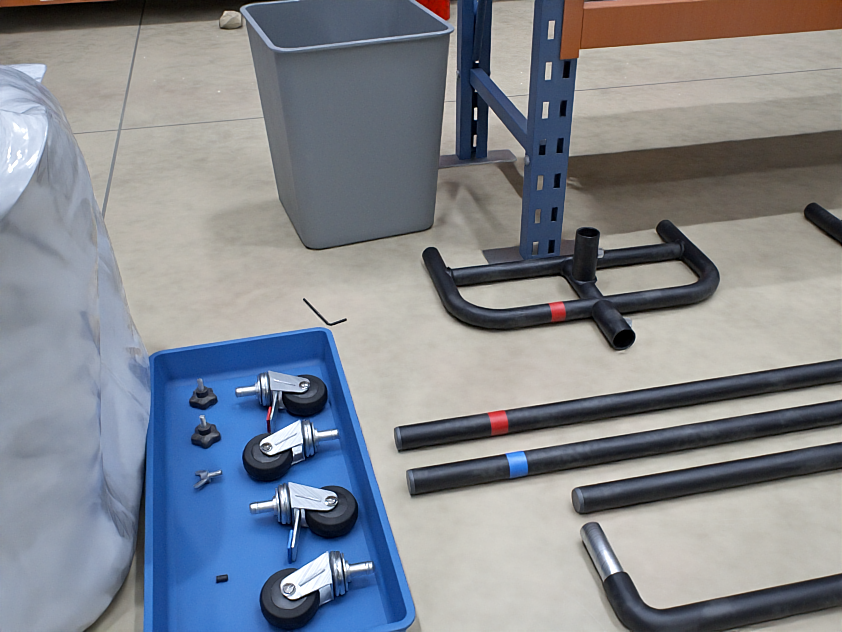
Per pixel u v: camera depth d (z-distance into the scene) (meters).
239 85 1.866
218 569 0.764
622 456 0.869
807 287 1.156
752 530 0.801
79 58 2.038
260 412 0.943
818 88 1.817
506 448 0.898
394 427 0.927
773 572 0.761
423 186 1.250
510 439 0.909
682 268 1.201
